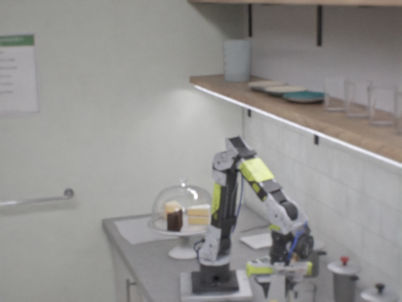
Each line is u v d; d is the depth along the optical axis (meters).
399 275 2.099
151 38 3.054
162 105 3.119
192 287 2.293
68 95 3.000
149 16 3.036
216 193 2.243
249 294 2.269
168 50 3.084
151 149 3.140
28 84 2.942
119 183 3.127
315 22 2.496
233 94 2.598
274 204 2.089
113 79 3.040
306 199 2.657
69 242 3.111
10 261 3.054
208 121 3.190
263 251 2.689
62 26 2.944
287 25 2.715
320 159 2.523
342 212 2.400
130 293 2.868
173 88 3.119
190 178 3.213
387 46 2.079
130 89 3.068
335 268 2.103
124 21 3.010
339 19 2.334
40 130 2.993
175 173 3.189
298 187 2.716
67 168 3.052
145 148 3.131
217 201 2.245
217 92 2.766
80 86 3.007
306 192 2.653
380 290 1.916
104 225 3.083
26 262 3.074
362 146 1.759
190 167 3.204
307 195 2.646
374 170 2.184
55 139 3.017
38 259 3.086
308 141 2.602
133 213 3.168
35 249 3.075
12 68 2.914
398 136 1.742
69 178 3.062
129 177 3.134
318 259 2.307
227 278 2.329
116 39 3.014
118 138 3.091
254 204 3.168
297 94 2.363
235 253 2.675
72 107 3.013
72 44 2.968
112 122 3.071
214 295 2.268
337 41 2.358
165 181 3.183
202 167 3.220
